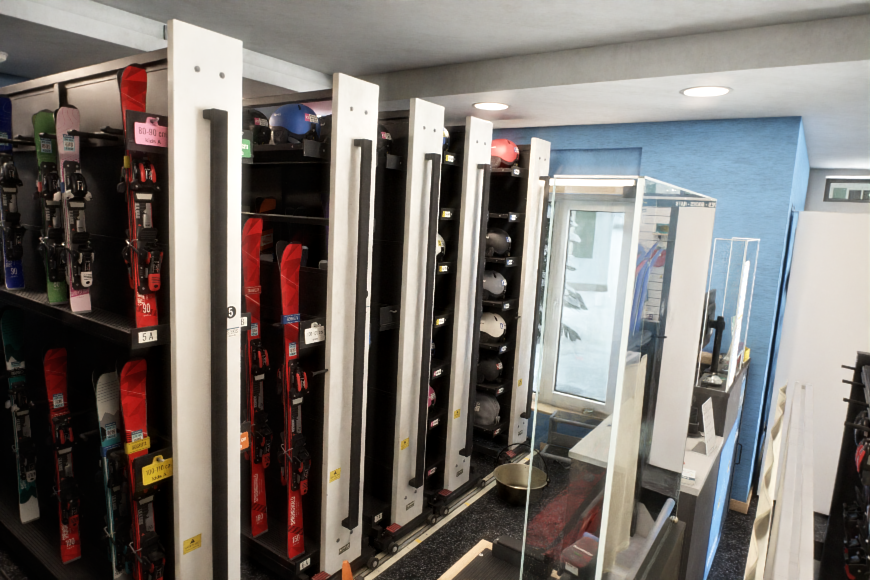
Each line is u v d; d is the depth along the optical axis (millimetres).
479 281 3265
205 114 1770
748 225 3397
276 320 2790
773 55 2271
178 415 1847
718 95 2801
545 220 3926
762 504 861
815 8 2063
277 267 2750
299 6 2357
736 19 2225
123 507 2171
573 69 2759
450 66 3168
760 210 3353
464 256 3211
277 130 2337
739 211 3419
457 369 3308
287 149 2302
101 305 2358
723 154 3442
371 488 3231
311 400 2690
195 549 1966
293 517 2601
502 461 3976
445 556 2940
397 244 2958
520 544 1636
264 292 2826
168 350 2072
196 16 2549
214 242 1808
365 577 2729
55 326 2658
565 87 2843
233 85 1859
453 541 3079
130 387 1962
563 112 3518
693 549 2223
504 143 3805
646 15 2243
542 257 3964
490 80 3029
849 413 2340
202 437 1934
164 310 2064
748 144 3359
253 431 2702
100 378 2084
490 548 1709
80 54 2667
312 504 2753
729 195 3443
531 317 4090
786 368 3566
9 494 3016
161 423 2150
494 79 3015
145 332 1799
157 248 1842
